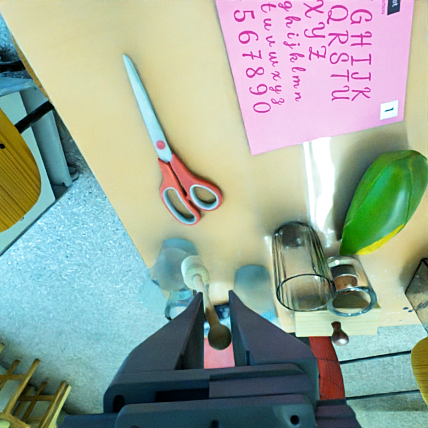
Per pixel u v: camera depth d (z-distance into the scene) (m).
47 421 2.471
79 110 0.313
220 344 0.133
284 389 0.075
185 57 0.271
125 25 0.260
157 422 0.068
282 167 0.328
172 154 0.324
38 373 2.619
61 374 2.581
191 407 0.069
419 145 0.297
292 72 0.268
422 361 0.679
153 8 0.251
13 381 2.685
